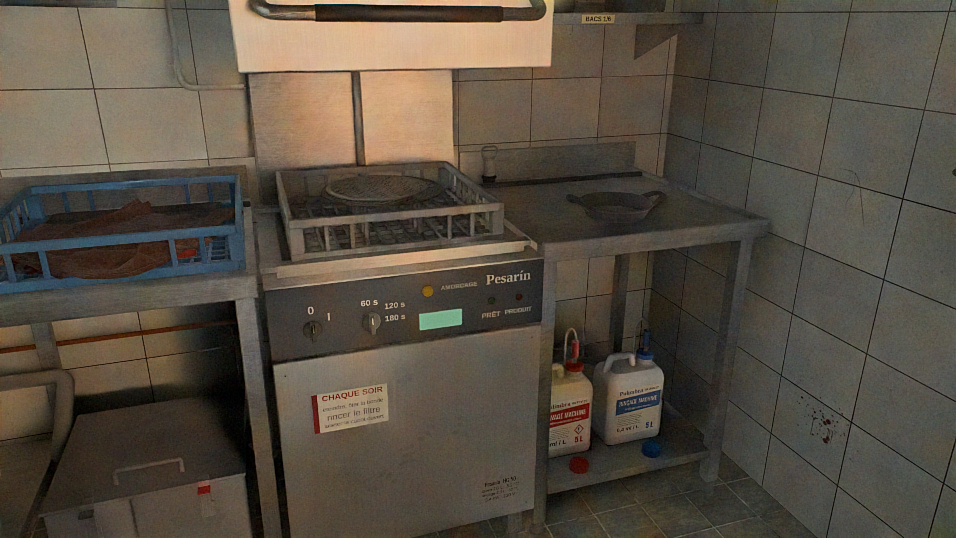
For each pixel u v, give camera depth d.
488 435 1.705
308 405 1.514
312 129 1.965
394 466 1.644
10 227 1.562
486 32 1.365
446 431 1.659
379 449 1.613
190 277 1.416
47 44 1.739
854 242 1.709
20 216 1.816
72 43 1.755
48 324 1.904
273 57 1.253
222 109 1.917
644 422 2.075
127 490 1.589
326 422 1.542
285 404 1.495
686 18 1.950
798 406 1.953
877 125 1.614
